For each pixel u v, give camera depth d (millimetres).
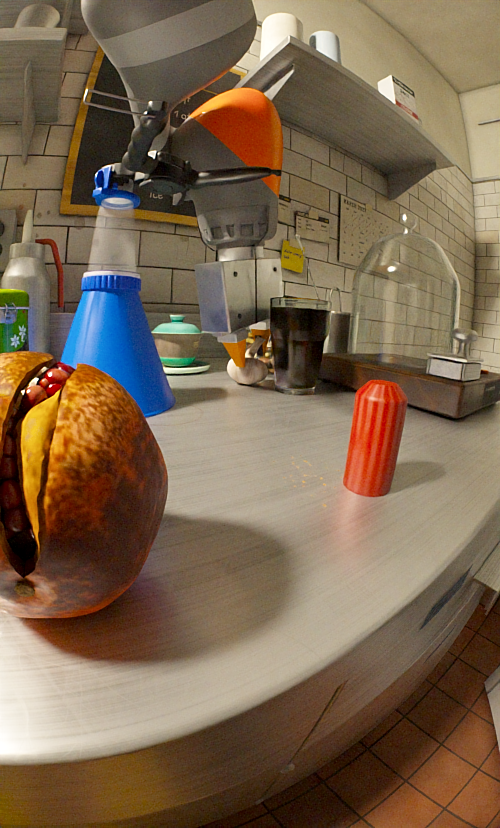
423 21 727
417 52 957
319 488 170
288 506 152
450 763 292
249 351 439
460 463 199
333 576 103
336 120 667
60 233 512
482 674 548
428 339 1263
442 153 708
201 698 54
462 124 1256
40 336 394
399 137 688
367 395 156
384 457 155
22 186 443
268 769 113
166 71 163
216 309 349
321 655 69
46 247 504
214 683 59
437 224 1177
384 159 839
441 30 743
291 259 799
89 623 72
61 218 505
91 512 57
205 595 92
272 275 415
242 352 399
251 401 354
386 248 995
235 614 85
